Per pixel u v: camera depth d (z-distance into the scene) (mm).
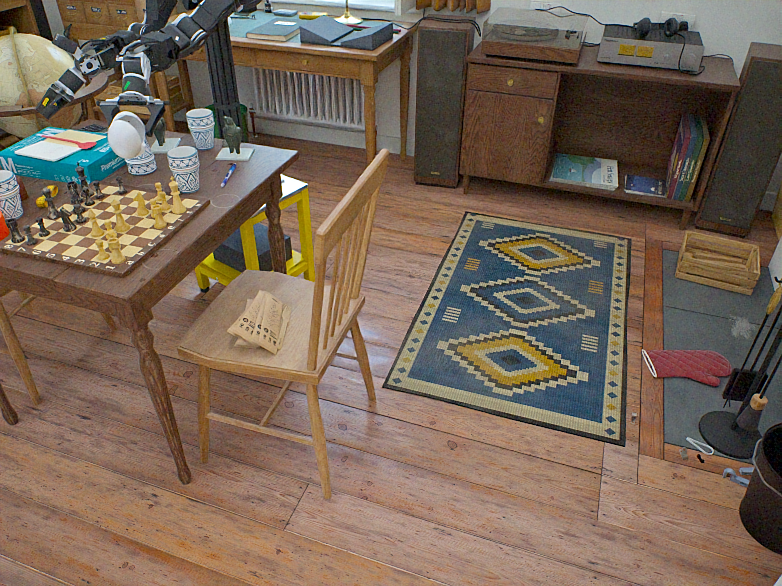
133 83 1544
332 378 2133
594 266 2694
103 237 1441
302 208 2326
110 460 1844
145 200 1590
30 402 2031
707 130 2799
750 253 2663
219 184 1697
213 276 2414
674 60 2609
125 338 2296
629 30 2754
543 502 1736
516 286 2569
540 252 2783
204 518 1689
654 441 1916
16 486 1766
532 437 1926
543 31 2746
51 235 1447
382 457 1861
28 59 2021
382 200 3189
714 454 1876
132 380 2118
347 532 1658
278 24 3032
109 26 3231
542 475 1811
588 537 1649
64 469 1816
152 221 1503
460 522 1684
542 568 1578
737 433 1911
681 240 2887
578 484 1786
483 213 3084
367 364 1931
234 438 1916
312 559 1594
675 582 1548
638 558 1600
